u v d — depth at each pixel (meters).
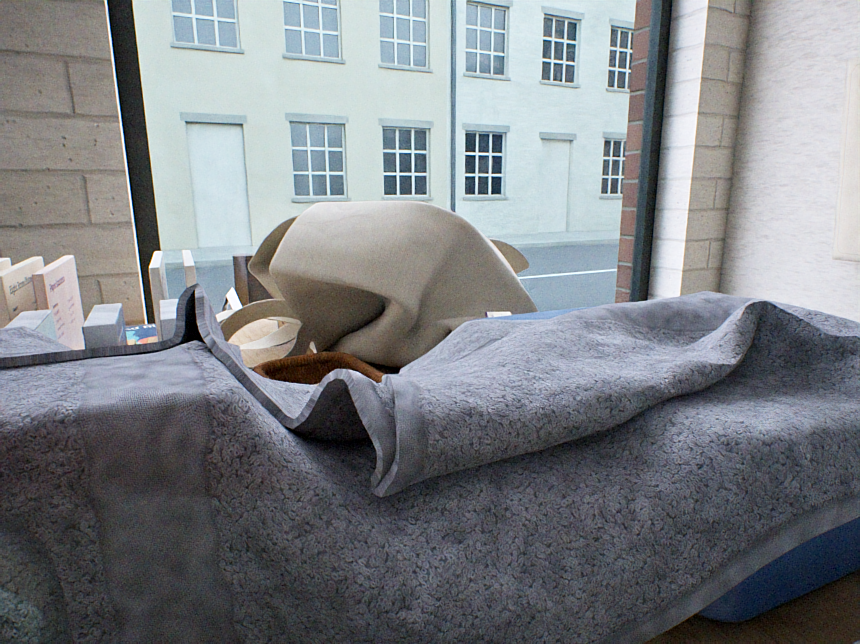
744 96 1.342
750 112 1.334
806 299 1.265
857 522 0.256
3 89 0.723
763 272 1.349
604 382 0.238
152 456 0.185
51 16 0.730
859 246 1.104
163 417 0.186
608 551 0.204
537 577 0.200
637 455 0.228
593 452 0.240
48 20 0.729
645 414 0.242
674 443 0.223
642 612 0.205
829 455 0.219
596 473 0.227
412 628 0.186
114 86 0.778
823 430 0.223
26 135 0.744
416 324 0.606
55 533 0.177
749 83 1.328
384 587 0.184
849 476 0.220
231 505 0.188
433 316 0.613
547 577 0.200
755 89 1.316
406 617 0.185
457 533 0.203
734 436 0.216
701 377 0.250
